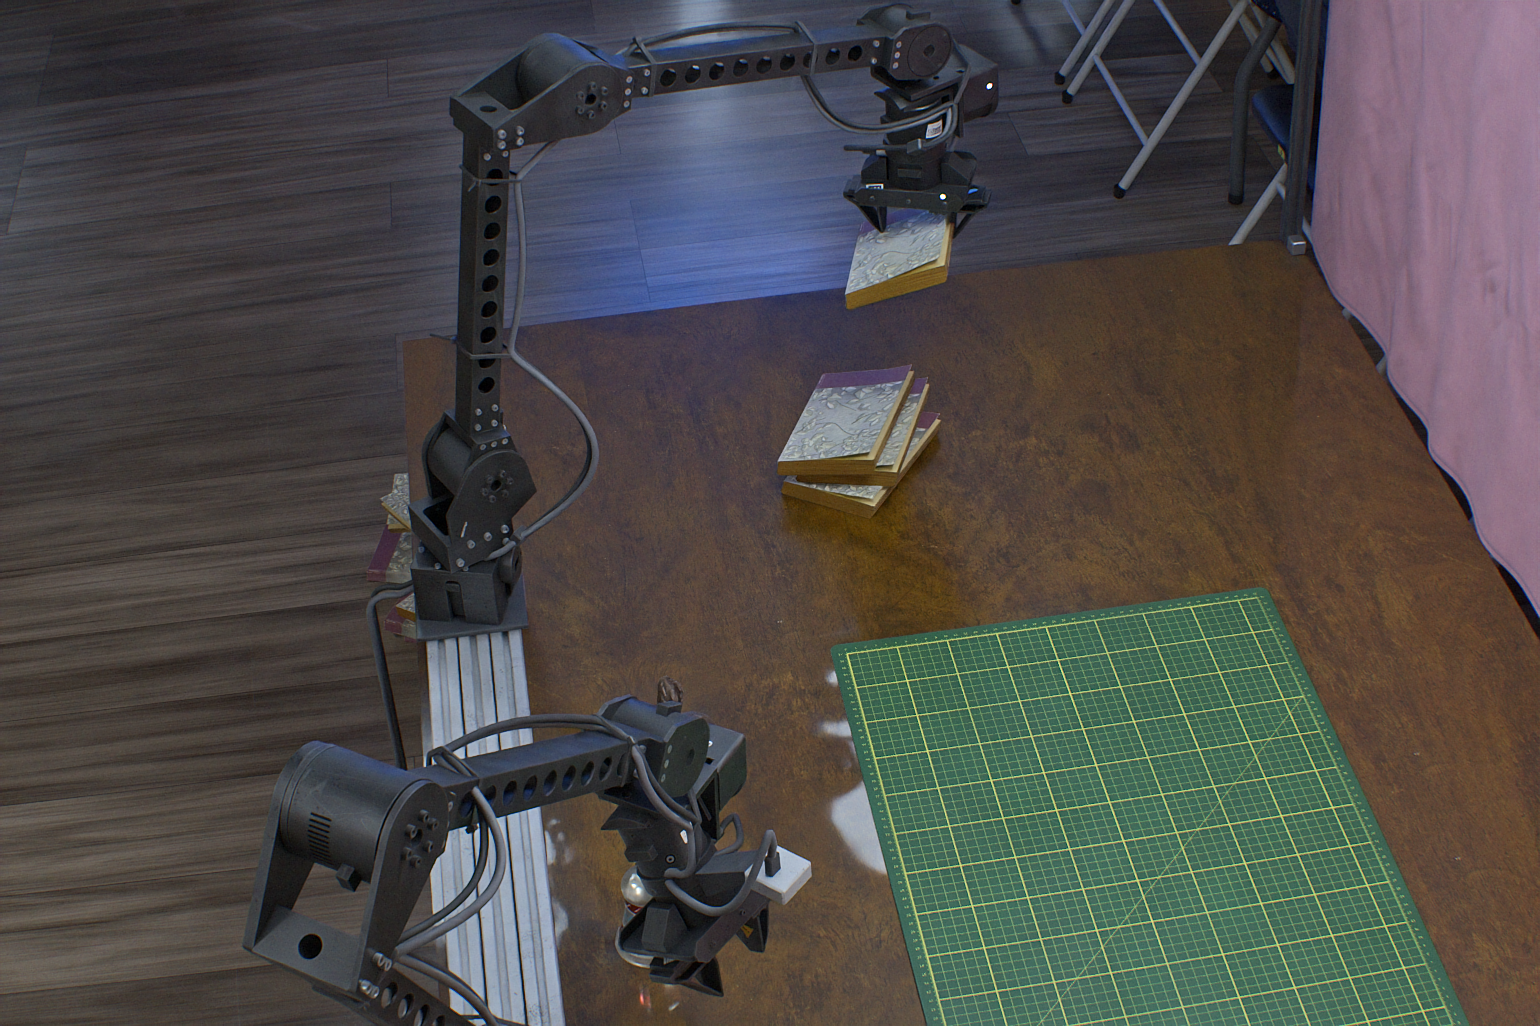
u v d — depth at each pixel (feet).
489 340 7.345
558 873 6.976
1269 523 8.101
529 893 6.805
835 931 6.748
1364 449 8.405
